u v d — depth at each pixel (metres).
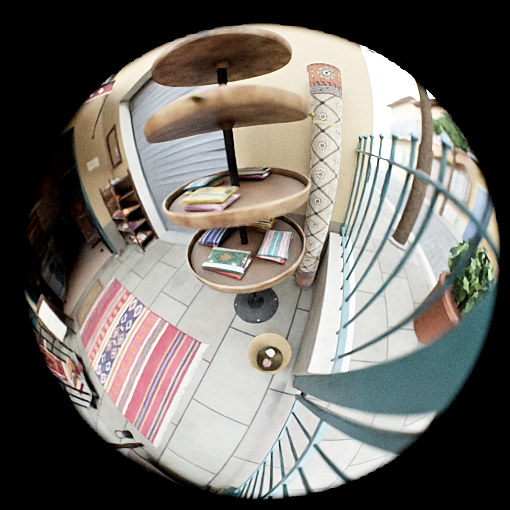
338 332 0.441
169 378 0.665
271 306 1.058
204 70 0.144
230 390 0.656
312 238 0.802
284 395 0.622
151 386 0.587
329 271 0.668
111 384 0.456
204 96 0.123
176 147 0.961
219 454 0.282
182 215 0.306
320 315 0.536
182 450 0.239
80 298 1.061
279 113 0.244
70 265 1.809
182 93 0.506
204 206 0.359
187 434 0.371
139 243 1.556
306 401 0.370
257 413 0.544
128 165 1.019
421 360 0.055
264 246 0.586
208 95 0.123
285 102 0.169
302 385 0.466
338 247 0.783
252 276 0.541
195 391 0.630
